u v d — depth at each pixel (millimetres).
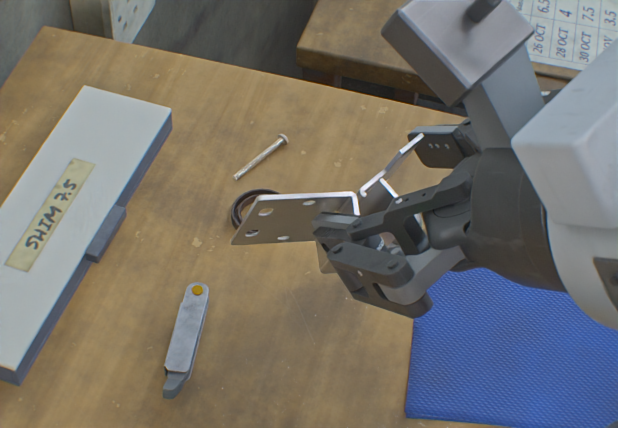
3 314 684
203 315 707
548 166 415
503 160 492
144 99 824
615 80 420
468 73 469
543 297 724
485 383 684
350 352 698
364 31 1105
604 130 402
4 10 871
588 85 428
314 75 1117
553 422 669
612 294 437
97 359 690
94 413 668
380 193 612
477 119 494
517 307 719
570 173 408
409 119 818
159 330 705
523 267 493
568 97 429
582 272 441
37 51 852
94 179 751
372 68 1083
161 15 1215
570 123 410
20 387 677
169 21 1244
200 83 835
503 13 481
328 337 705
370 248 543
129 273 730
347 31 1104
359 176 784
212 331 705
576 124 407
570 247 441
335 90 833
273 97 828
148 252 741
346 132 808
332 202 604
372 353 698
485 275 733
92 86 831
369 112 821
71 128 778
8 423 661
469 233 510
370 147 800
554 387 683
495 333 706
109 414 668
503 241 492
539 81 1070
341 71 1096
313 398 678
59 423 663
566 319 714
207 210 763
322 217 602
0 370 670
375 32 1105
